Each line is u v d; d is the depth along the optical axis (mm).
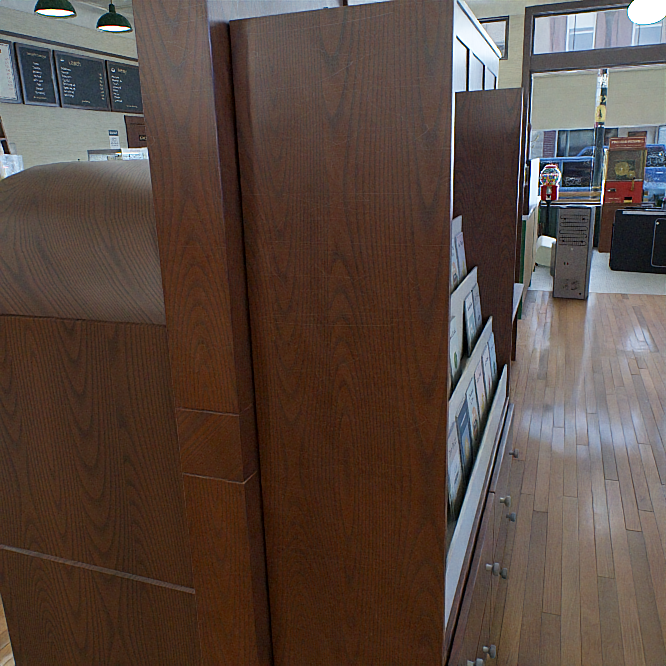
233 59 895
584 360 4412
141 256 1103
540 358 4487
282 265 953
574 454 3053
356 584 1063
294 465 1042
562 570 2212
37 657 1456
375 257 899
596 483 2781
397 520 1002
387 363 936
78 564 1327
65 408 1216
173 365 1012
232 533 1062
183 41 861
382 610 1058
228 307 948
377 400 958
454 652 1113
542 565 2243
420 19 796
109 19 5906
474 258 2117
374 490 1002
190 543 1101
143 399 1143
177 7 851
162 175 927
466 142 2028
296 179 910
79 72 8825
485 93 1971
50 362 1198
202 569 1108
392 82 828
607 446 3123
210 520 1071
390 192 867
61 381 1201
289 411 1018
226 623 1122
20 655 1477
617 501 2633
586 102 9111
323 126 875
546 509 2592
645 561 2245
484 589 1504
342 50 839
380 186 870
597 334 5023
